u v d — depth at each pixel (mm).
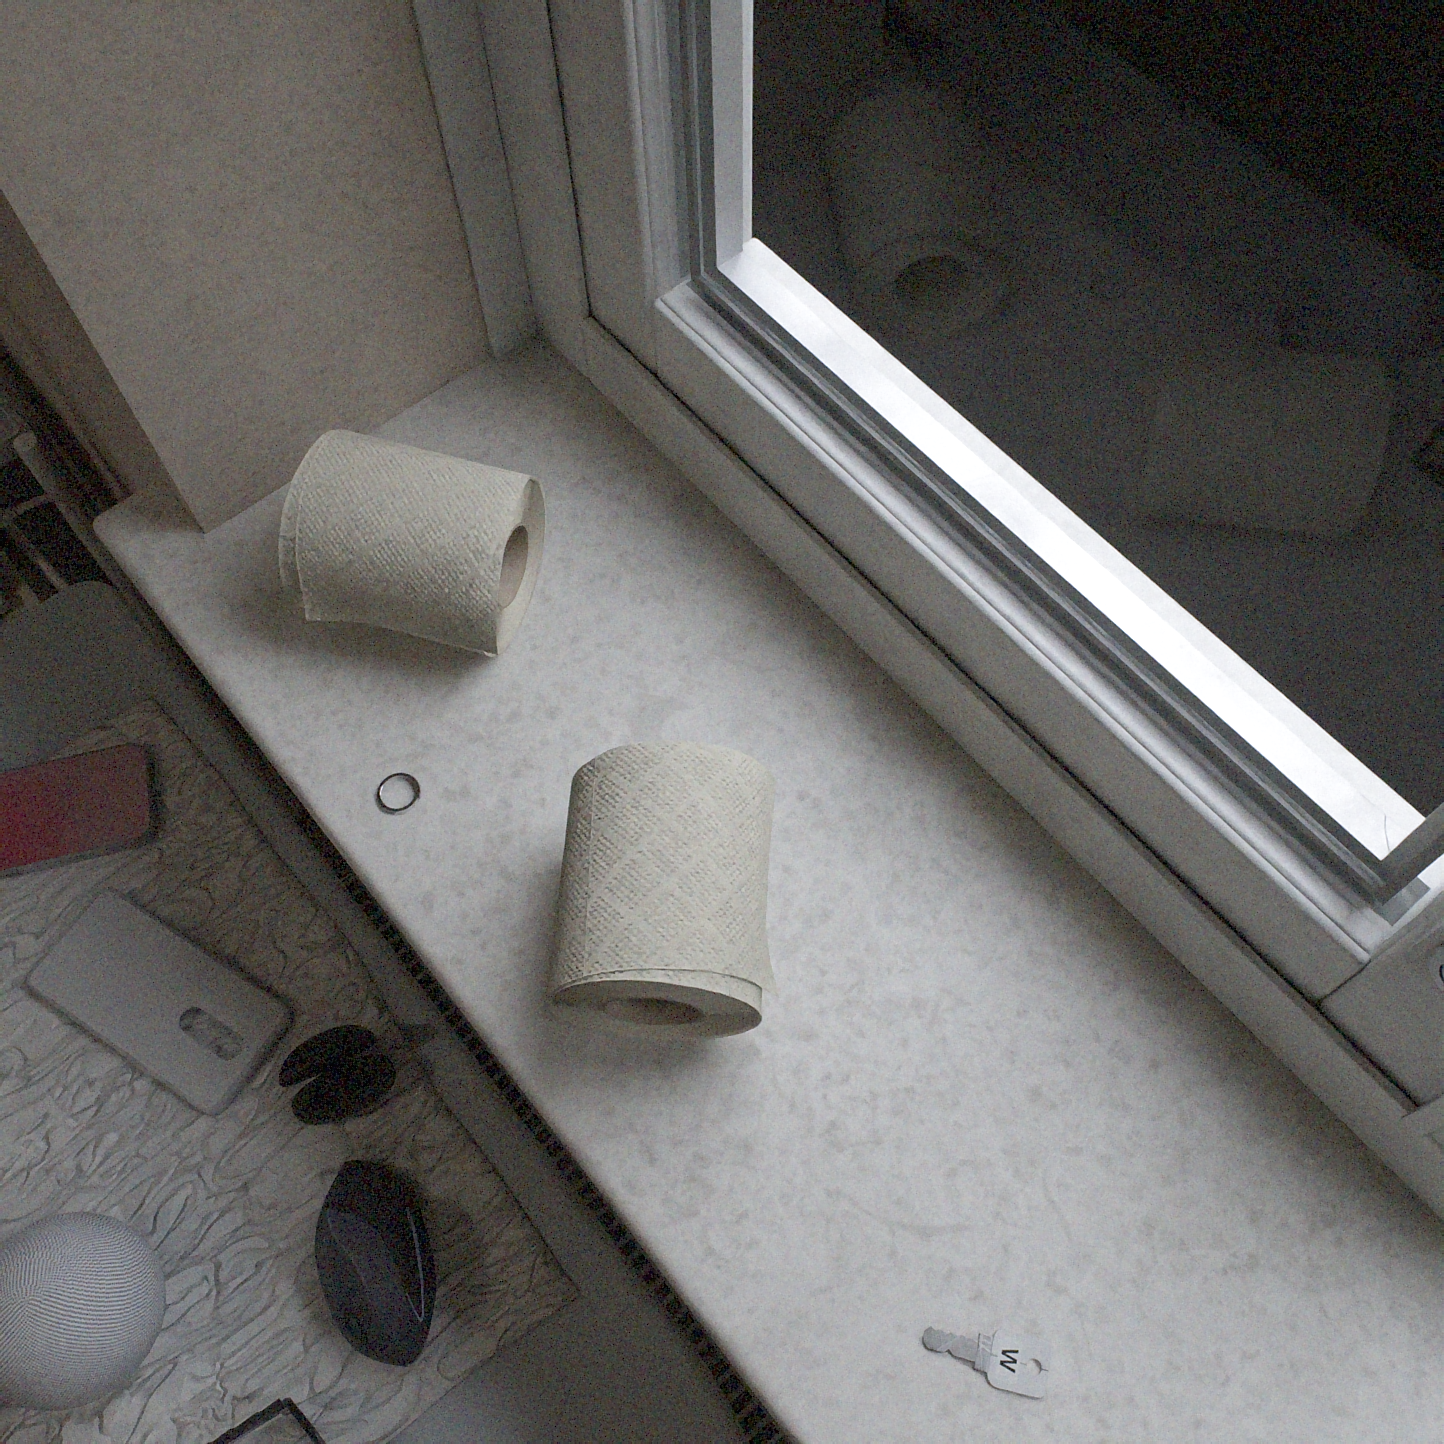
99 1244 765
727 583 757
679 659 737
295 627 748
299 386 745
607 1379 805
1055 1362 587
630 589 756
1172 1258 604
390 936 1269
